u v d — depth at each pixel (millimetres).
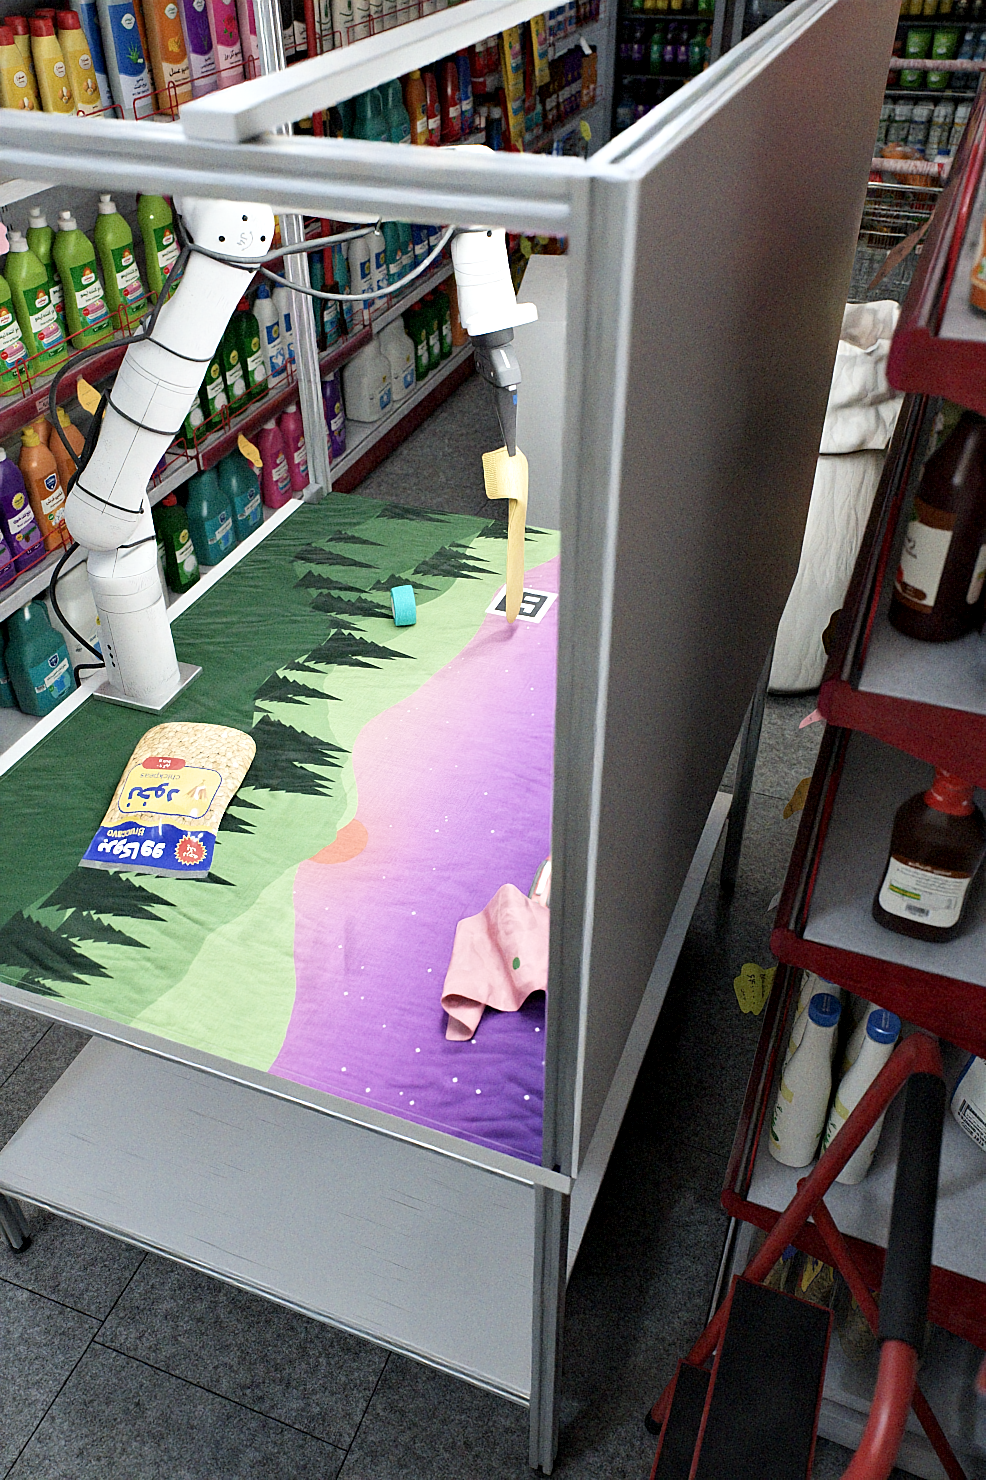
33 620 2580
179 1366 1708
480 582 1989
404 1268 1578
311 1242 1609
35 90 2335
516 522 1696
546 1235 1238
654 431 736
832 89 1119
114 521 1532
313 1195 1662
